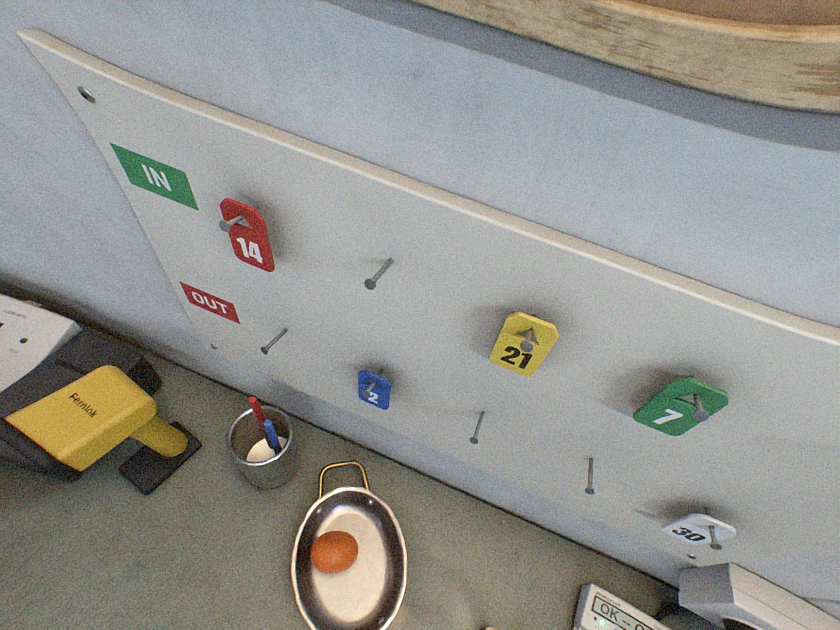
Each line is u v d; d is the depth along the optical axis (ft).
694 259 0.772
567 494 1.557
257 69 0.818
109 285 1.825
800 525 1.164
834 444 0.915
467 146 0.774
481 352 1.129
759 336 0.786
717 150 0.636
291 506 1.903
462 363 1.199
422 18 0.652
